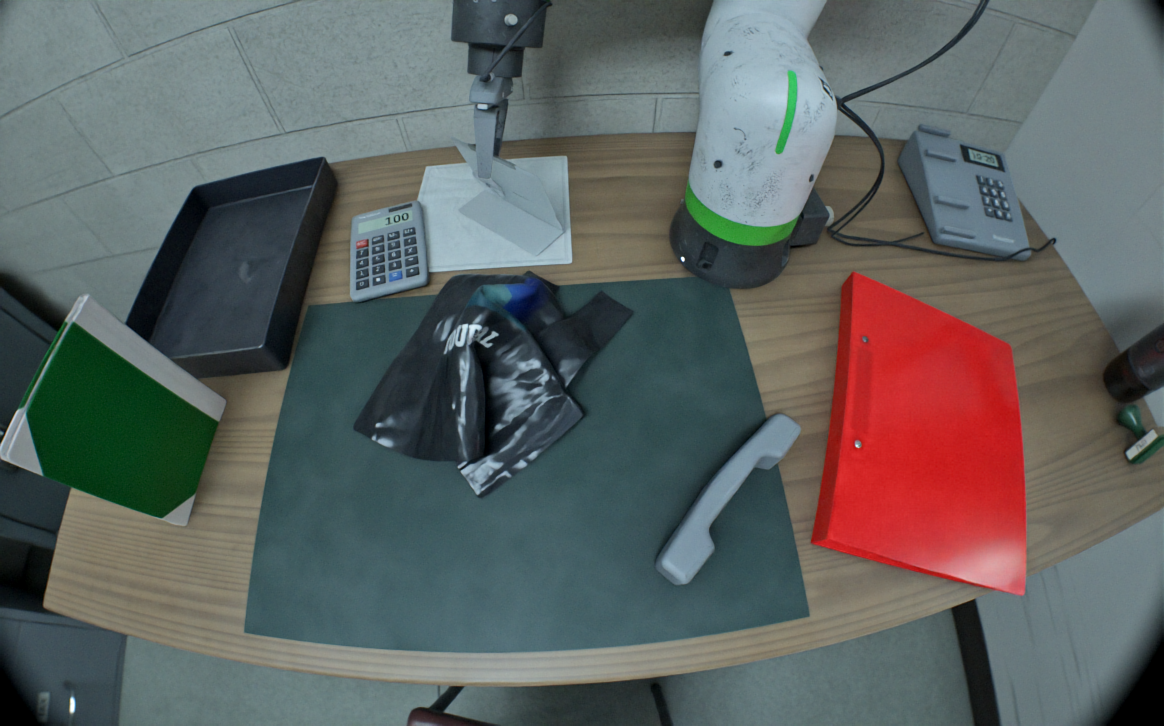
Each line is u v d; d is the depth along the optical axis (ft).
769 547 1.234
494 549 1.264
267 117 2.055
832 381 1.529
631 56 2.003
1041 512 1.187
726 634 1.113
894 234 1.921
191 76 1.770
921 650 2.781
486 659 1.098
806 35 1.510
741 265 1.674
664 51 1.984
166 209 2.434
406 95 2.081
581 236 1.933
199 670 2.777
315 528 1.289
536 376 1.451
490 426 1.435
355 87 2.004
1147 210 1.463
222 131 2.068
